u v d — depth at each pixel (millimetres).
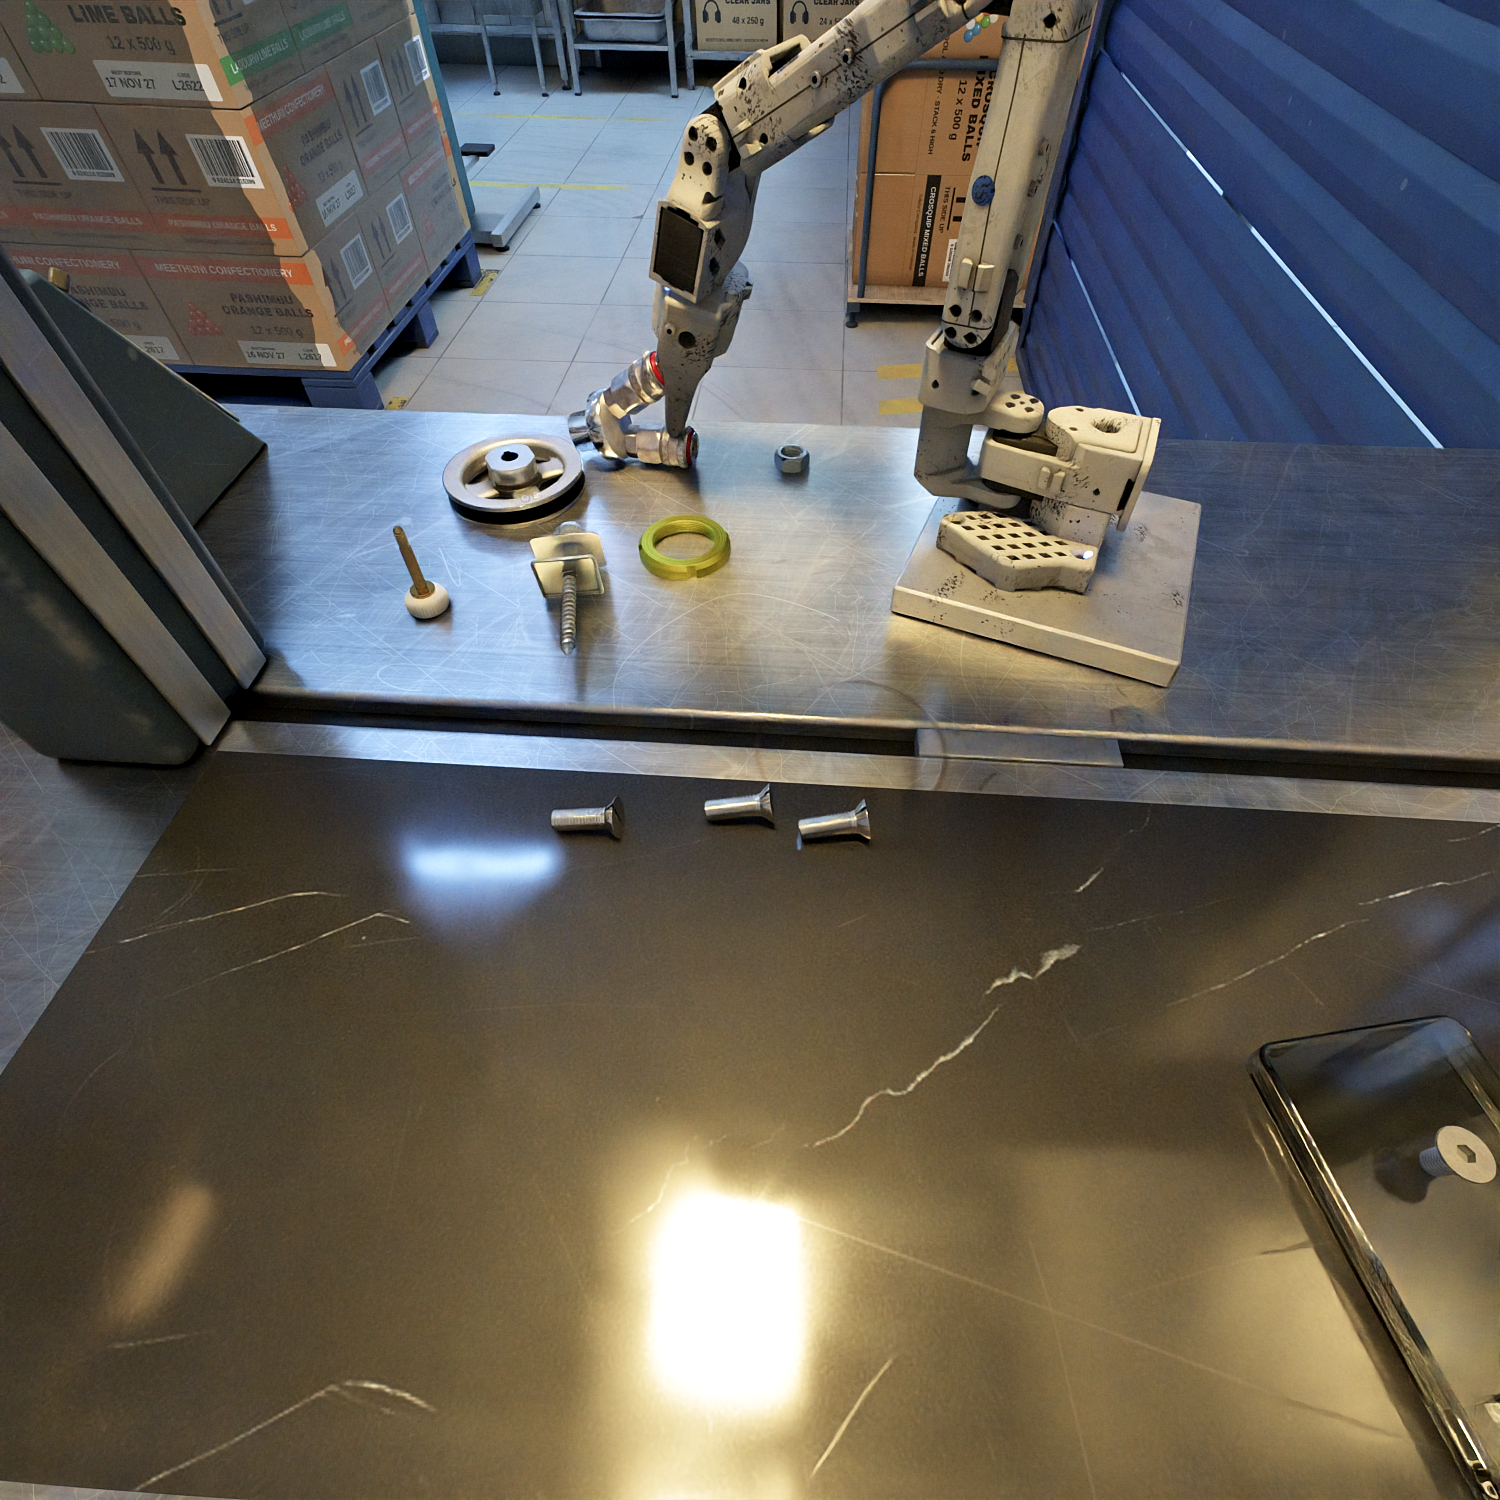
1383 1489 222
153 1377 236
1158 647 406
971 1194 266
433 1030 300
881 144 2132
